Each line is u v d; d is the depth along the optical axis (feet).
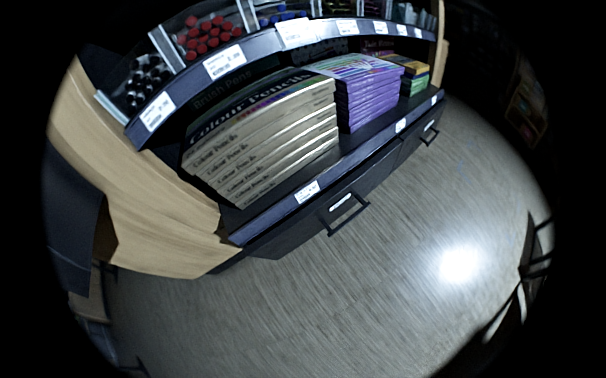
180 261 1.090
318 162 0.934
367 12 0.434
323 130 0.810
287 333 1.246
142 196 0.477
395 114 1.016
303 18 0.377
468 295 0.759
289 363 0.984
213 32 0.305
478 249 1.002
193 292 1.682
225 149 0.559
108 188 0.335
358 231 1.726
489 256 0.836
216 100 0.770
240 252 1.663
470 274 0.904
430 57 0.941
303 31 0.421
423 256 1.331
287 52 0.929
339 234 1.766
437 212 1.520
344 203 1.140
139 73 0.221
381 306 1.199
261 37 0.391
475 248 1.037
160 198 0.561
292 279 1.610
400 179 1.905
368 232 1.687
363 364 0.802
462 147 1.817
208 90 0.816
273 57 0.885
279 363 0.992
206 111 0.715
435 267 1.202
